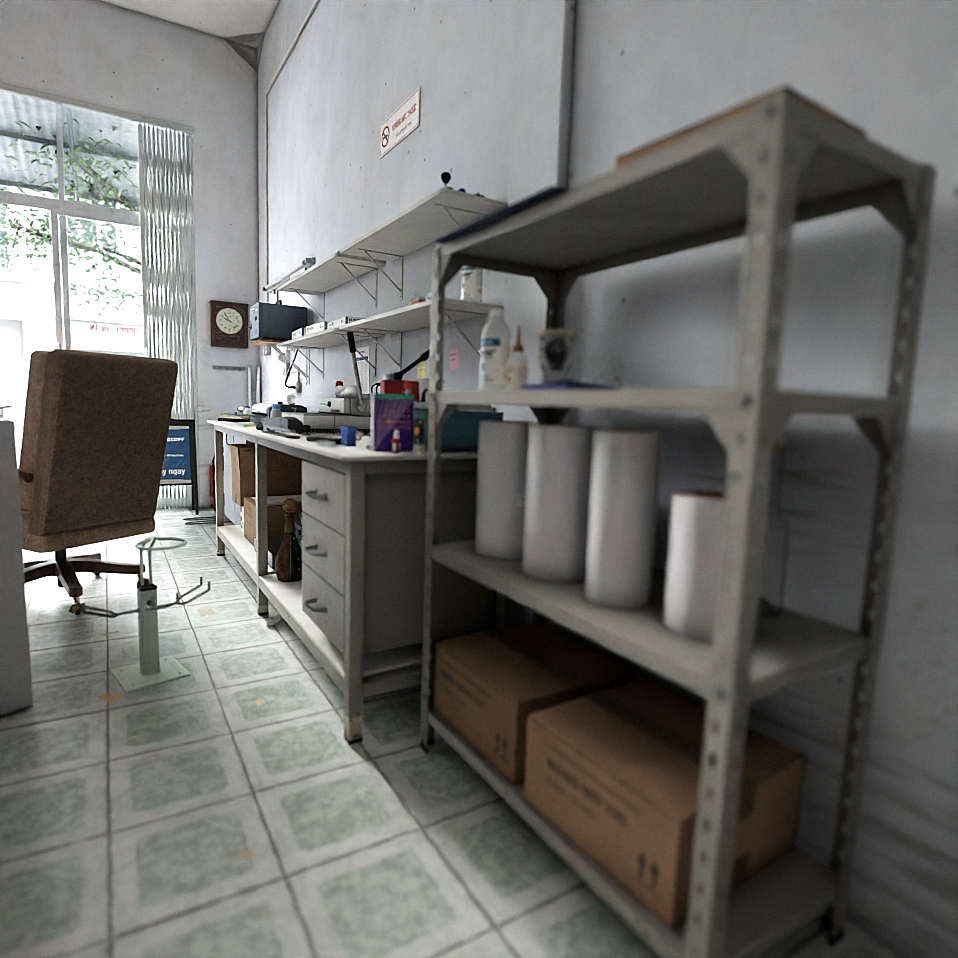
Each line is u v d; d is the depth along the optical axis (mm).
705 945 865
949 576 975
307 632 1990
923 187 912
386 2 2755
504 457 1438
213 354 5063
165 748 1618
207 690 1948
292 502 2521
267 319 3723
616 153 1569
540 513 1290
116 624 2477
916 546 1014
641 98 1490
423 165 2498
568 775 1147
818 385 1146
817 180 980
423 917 1110
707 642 976
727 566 814
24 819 1325
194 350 4982
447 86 2305
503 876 1214
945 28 949
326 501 1754
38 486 2372
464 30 2186
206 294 4980
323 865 1227
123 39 4476
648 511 1117
